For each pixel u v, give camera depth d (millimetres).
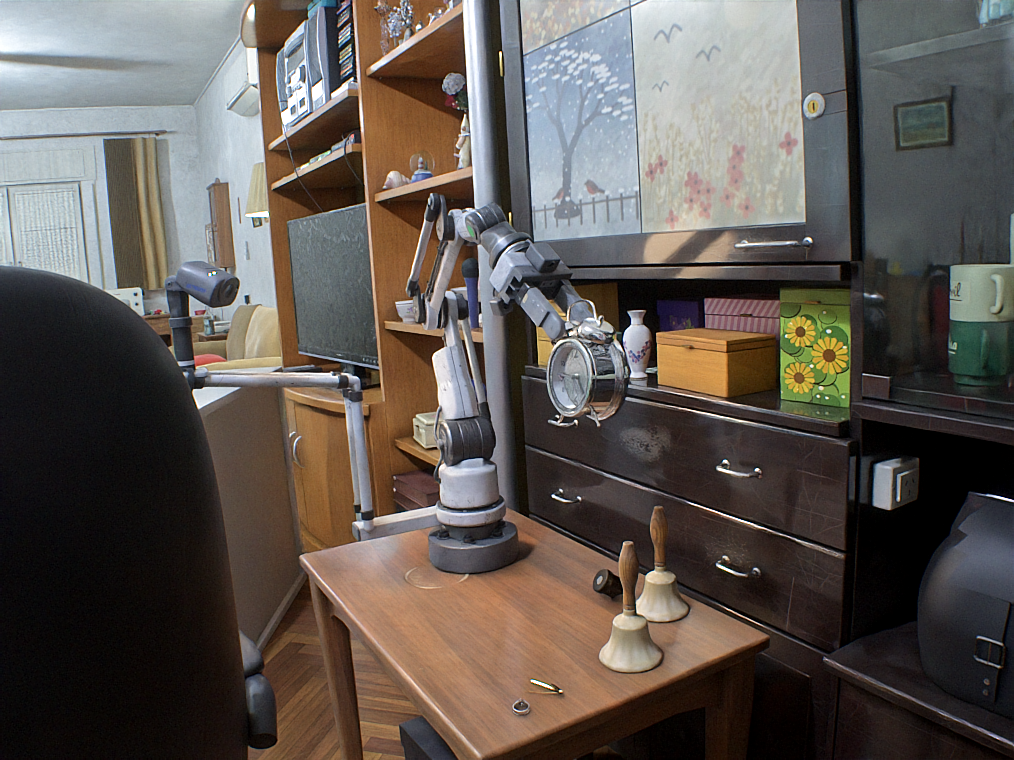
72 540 499
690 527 1242
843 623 998
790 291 1084
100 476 512
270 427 2461
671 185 1182
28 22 4353
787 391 1113
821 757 1046
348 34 2386
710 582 1216
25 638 479
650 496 1323
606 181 1321
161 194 7310
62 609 498
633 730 947
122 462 527
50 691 497
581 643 1029
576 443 1502
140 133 7013
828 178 925
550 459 1594
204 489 608
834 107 900
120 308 539
